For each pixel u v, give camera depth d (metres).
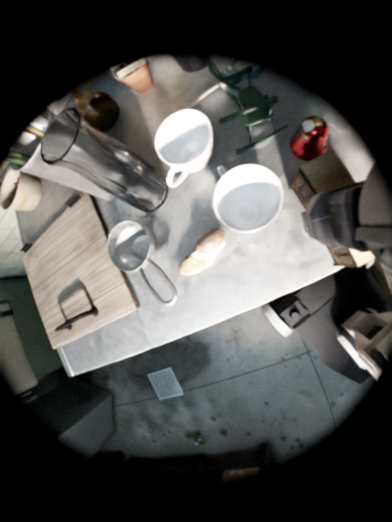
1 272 0.942
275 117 0.288
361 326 0.652
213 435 1.248
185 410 1.309
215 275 0.333
